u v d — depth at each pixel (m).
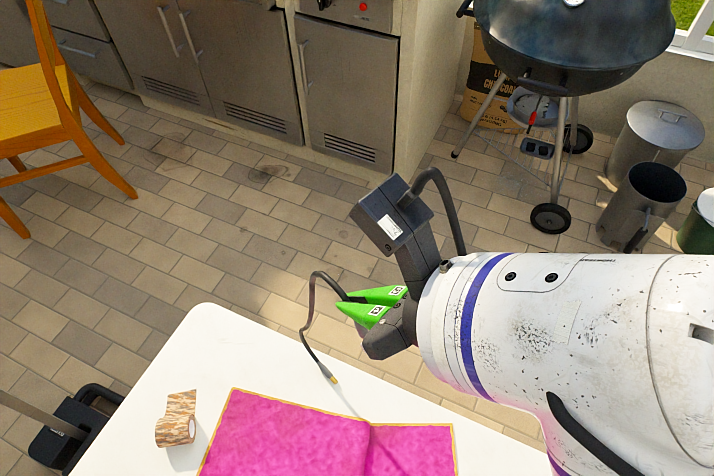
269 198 2.015
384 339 0.366
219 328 0.870
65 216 1.985
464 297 0.294
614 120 2.120
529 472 0.720
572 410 0.241
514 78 1.466
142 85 2.217
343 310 0.451
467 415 1.484
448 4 1.646
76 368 1.602
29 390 1.561
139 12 1.847
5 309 1.738
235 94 1.971
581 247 1.835
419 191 0.311
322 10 1.440
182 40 1.861
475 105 2.157
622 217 1.706
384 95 1.627
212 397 0.798
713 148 2.018
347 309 0.441
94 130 2.290
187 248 1.876
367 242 1.873
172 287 1.775
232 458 0.738
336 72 1.643
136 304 1.738
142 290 1.771
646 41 1.288
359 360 1.596
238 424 0.767
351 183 2.053
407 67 1.527
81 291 1.774
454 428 0.760
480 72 2.054
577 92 1.408
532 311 0.255
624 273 0.234
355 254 1.841
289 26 1.609
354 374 0.815
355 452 0.725
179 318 1.701
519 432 1.452
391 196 0.330
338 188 2.038
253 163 2.136
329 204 1.988
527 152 1.859
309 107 1.836
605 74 1.328
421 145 2.022
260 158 2.153
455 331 0.293
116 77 2.261
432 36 1.598
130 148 2.211
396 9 1.390
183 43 1.872
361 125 1.786
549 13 1.270
